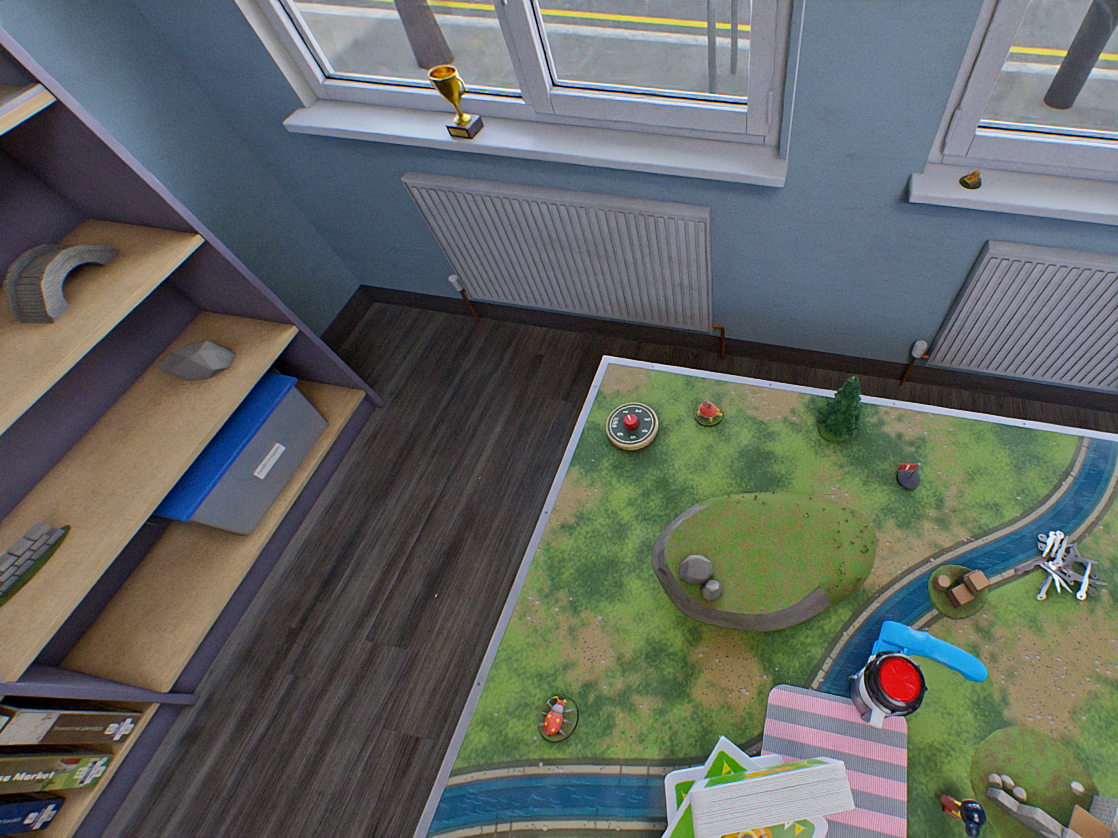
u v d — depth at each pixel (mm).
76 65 1351
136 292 1265
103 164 1222
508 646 803
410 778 1464
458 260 2010
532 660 792
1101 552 871
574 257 1875
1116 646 795
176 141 1587
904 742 731
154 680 1482
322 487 1921
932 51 1172
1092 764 718
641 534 894
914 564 863
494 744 736
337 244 2141
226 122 1711
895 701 638
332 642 1652
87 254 1274
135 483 1395
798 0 1141
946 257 1624
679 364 2216
